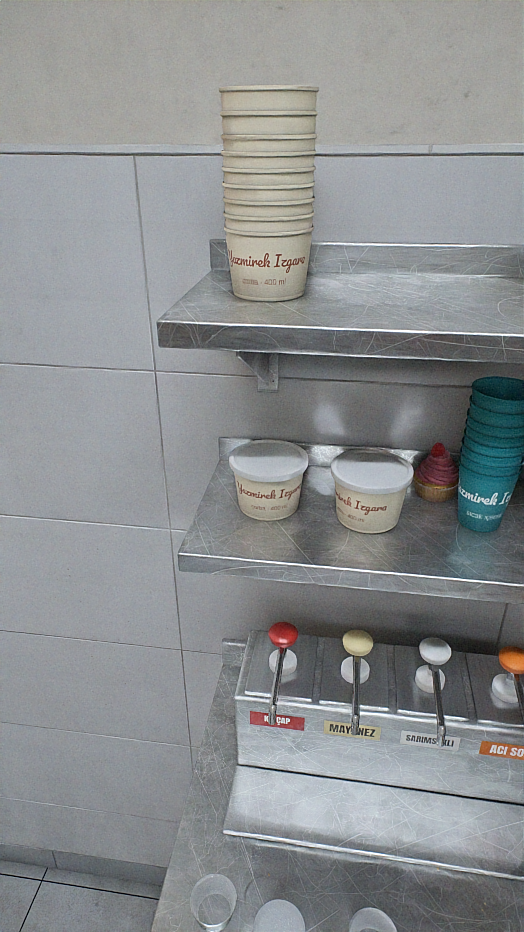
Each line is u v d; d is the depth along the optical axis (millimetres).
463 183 770
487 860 886
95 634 1266
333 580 763
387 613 1124
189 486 1053
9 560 1201
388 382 911
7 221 879
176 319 635
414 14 698
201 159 802
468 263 797
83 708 1389
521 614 1079
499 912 840
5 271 916
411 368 894
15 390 1012
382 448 945
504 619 1091
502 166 755
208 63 750
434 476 871
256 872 883
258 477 796
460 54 709
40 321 946
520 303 684
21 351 976
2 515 1150
